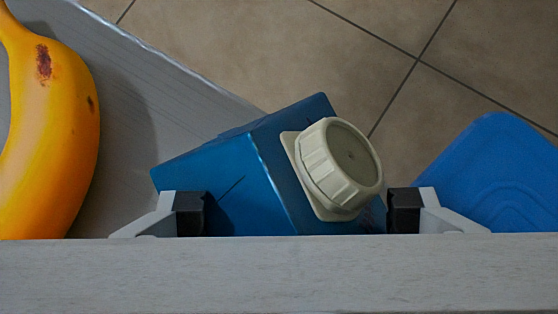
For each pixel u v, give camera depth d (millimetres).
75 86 391
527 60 1239
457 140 733
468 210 709
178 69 428
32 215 369
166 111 421
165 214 264
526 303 203
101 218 405
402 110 1221
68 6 441
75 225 404
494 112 741
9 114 423
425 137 1207
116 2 1291
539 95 1222
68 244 231
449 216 260
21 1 442
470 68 1238
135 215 404
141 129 418
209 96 422
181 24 1276
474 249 225
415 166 1194
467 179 719
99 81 427
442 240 229
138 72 428
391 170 1194
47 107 383
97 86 426
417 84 1233
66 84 388
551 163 719
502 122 732
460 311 201
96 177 411
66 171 377
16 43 403
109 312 203
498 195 714
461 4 1271
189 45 1264
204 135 416
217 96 422
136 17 1282
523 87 1226
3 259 224
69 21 438
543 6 1266
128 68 429
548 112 1213
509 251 224
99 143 416
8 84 428
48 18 439
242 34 1267
